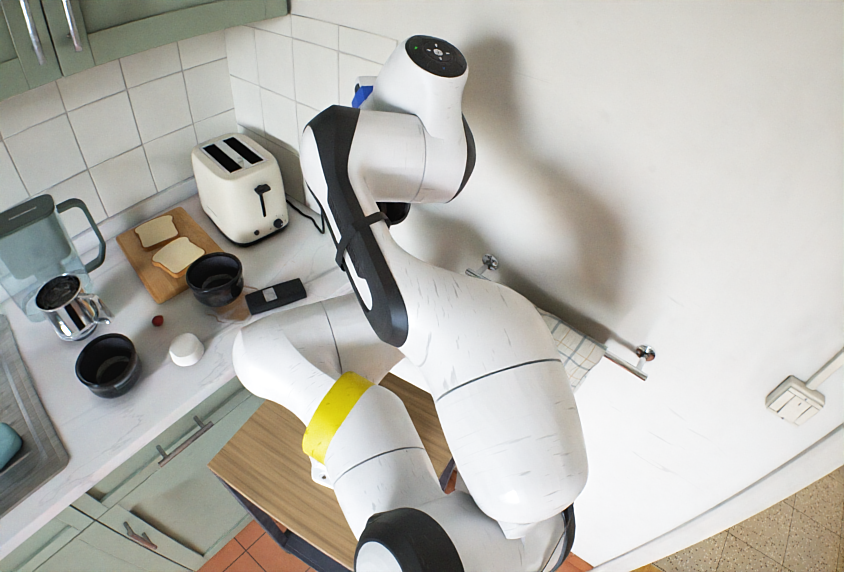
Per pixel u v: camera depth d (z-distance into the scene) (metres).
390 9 0.682
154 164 1.037
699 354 0.666
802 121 0.408
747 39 0.403
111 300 0.874
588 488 1.070
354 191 0.375
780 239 0.494
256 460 0.763
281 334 0.509
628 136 0.564
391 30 0.706
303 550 1.209
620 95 0.539
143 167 1.014
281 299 0.909
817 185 0.431
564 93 0.588
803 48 0.368
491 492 0.288
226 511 1.124
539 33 0.559
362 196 0.374
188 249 0.969
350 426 0.441
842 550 1.364
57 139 0.792
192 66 0.979
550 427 0.291
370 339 0.541
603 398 0.865
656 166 0.561
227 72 1.071
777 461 0.654
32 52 0.479
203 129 1.107
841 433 0.533
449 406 0.319
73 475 0.597
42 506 0.548
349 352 0.533
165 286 0.897
